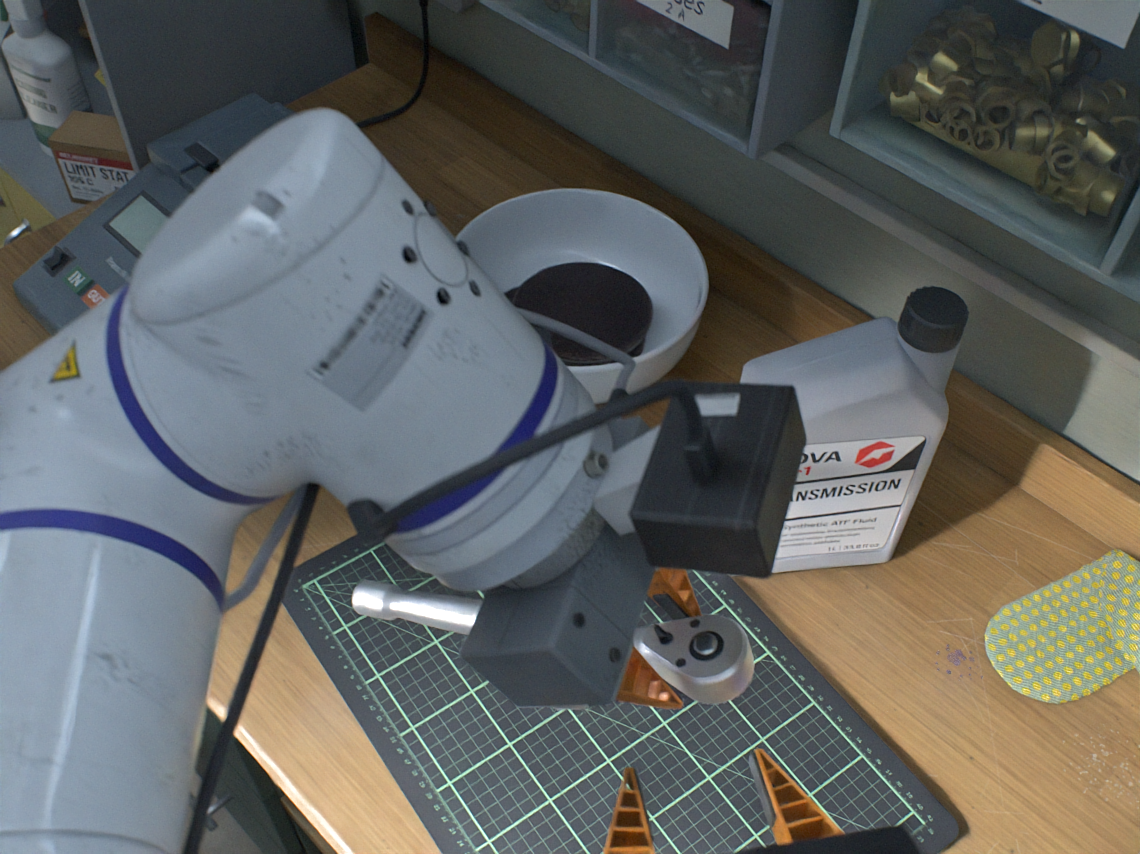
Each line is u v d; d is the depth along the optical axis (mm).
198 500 422
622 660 469
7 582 372
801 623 893
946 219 911
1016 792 809
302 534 459
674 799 797
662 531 402
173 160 1076
